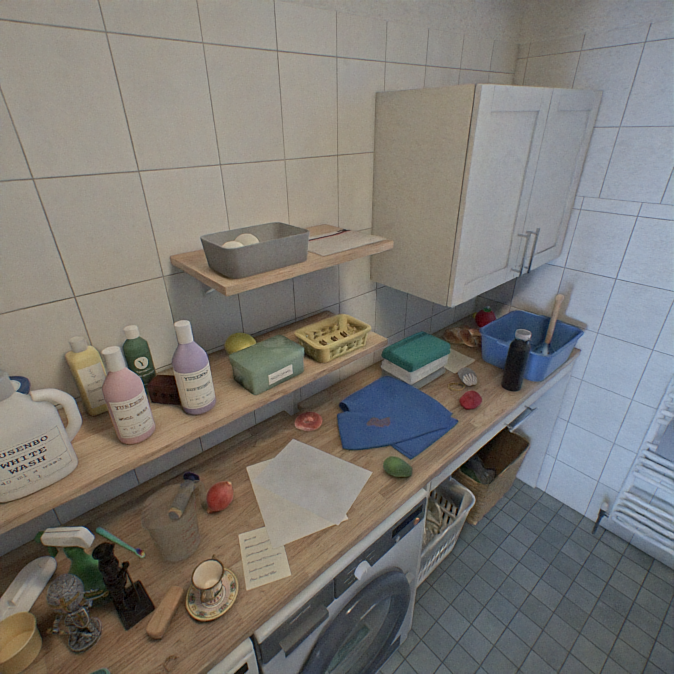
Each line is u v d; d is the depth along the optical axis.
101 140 0.849
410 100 1.183
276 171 1.137
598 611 1.711
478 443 1.423
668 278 1.530
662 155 1.434
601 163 1.573
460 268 1.261
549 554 1.930
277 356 1.031
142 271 0.993
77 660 0.814
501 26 1.558
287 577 0.947
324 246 1.047
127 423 0.832
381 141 1.308
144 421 0.855
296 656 1.030
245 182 1.088
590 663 1.553
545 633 1.640
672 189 1.442
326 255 1.002
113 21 0.797
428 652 1.586
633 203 1.537
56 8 0.740
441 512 2.015
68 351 0.948
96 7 0.774
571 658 1.567
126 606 0.873
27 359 0.900
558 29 1.551
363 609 1.103
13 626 0.839
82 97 0.805
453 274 1.262
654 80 1.391
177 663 0.804
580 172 1.597
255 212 1.138
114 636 0.849
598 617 1.691
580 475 2.055
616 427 1.846
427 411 1.430
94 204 0.880
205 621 0.869
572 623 1.672
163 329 1.081
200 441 1.294
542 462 2.179
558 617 1.691
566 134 1.425
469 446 1.341
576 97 1.362
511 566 1.880
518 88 1.127
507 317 1.865
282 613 0.926
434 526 1.908
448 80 1.460
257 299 1.246
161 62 0.871
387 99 1.241
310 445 1.328
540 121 1.265
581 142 1.521
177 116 0.926
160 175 0.945
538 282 1.900
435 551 1.725
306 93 1.115
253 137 1.059
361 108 1.253
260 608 0.889
